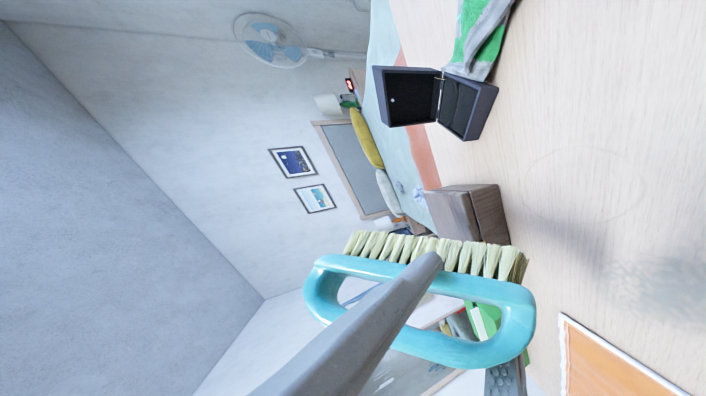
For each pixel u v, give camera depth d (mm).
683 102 76
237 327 1558
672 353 119
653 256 107
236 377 1168
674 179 87
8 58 1020
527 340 77
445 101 184
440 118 206
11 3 998
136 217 1242
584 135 111
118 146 1332
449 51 179
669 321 113
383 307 53
